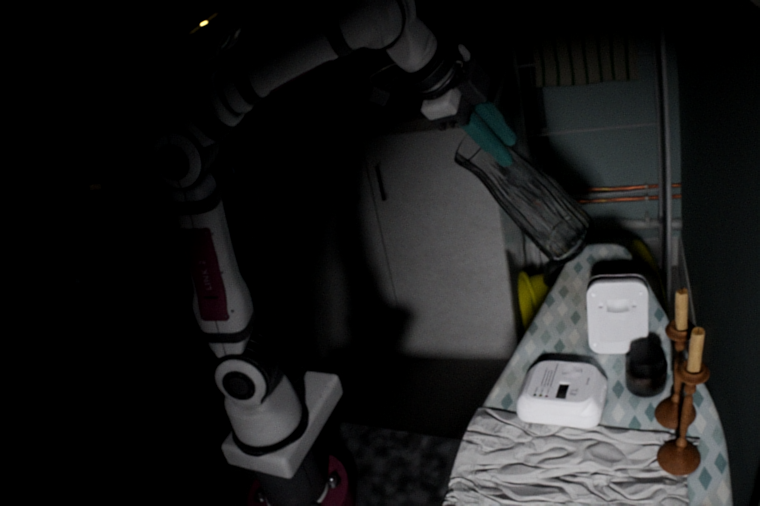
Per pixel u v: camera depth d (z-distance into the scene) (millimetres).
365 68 2533
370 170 2116
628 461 807
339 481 1032
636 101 2370
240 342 867
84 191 2486
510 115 2388
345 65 2604
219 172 887
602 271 1161
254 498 1034
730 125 1328
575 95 2427
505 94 2303
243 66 701
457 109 726
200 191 777
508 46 2396
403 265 2257
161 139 738
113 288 2567
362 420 2301
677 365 809
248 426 907
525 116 2521
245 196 2294
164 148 738
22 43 2970
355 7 656
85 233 2545
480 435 907
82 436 2504
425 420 2238
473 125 766
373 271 2302
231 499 1103
